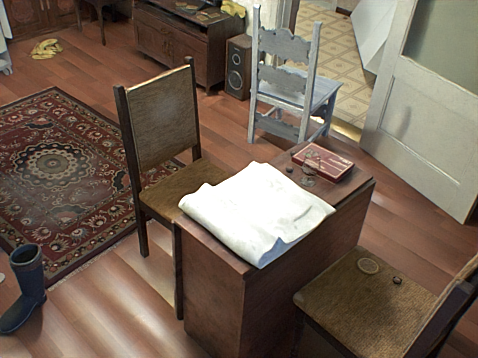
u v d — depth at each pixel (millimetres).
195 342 2340
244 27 3932
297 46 2885
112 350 2299
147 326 2397
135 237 2834
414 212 3075
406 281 2054
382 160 3414
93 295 2525
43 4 4641
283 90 3305
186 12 3744
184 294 2190
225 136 3633
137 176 2379
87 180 3190
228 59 3914
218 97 4055
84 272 2634
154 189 2434
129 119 2203
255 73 3186
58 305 2476
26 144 3460
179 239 1984
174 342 2337
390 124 3270
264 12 3745
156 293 2543
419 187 3198
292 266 1939
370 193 2159
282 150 3523
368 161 3456
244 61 3776
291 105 3206
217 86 4192
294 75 3027
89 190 3117
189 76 2344
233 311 1922
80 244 2771
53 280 2580
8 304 2476
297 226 1860
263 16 3768
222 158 3429
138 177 2386
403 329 1878
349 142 3624
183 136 2470
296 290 2106
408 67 2991
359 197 2087
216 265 1859
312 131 3719
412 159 3177
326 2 5704
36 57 4406
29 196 3058
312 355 2313
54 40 4502
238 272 1706
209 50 3778
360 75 4412
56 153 3395
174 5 3870
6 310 2386
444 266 2754
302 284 2123
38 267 2309
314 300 1963
